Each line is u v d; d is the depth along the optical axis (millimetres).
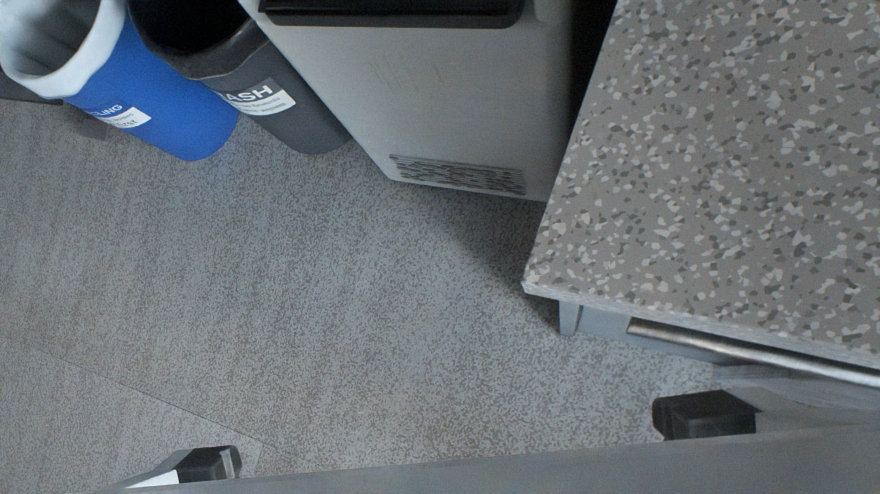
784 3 220
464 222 1106
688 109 234
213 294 1380
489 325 1083
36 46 1104
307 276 1263
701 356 758
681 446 64
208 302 1387
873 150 208
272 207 1305
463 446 1103
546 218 259
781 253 220
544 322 1038
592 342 1002
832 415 82
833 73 213
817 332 215
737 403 95
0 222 1753
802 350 239
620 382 982
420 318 1144
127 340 1508
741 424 91
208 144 1333
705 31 232
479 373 1091
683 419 95
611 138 247
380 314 1183
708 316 231
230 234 1358
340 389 1224
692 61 234
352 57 667
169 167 1446
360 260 1205
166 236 1449
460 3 509
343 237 1223
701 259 232
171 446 1437
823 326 214
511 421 1063
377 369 1186
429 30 566
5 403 1736
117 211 1528
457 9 512
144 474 128
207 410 1386
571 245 254
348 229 1218
